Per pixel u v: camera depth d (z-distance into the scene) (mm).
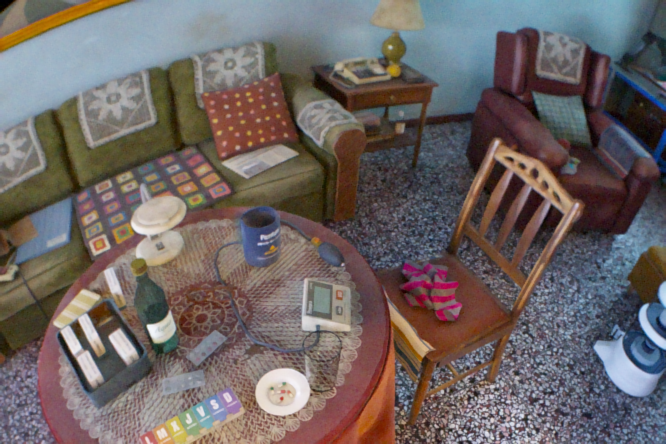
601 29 2625
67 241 1685
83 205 1807
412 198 2586
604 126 2273
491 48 2586
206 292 1164
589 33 2646
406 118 2926
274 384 1088
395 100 2222
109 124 1676
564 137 2295
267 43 1764
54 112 1502
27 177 1617
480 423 1973
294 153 2011
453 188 2675
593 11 2429
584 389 2101
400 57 2202
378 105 2213
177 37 1711
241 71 1807
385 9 1880
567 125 2267
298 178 1973
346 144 1925
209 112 1847
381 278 1654
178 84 1719
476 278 1747
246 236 1159
